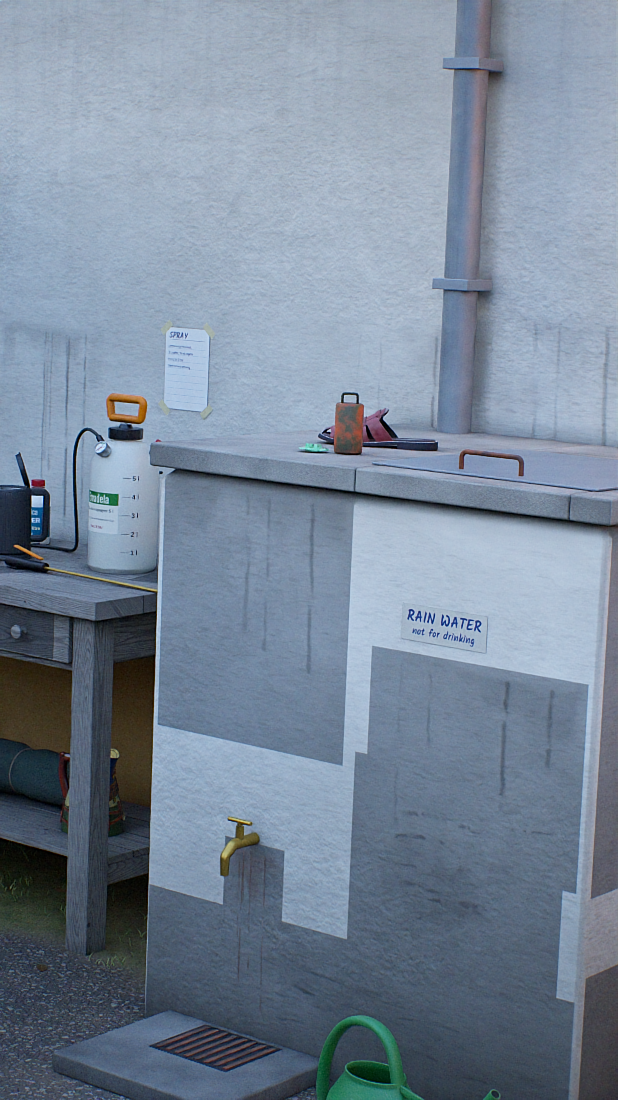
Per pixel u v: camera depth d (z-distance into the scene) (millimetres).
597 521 4219
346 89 5594
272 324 5800
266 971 4831
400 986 4614
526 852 4398
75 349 6230
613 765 4348
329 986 4729
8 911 5799
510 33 5291
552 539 4300
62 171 6202
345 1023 4288
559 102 5227
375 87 5540
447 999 4544
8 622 5527
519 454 4890
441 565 4462
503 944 4449
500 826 4430
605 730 4308
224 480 4801
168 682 4931
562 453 5000
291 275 5749
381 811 4605
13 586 5480
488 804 4443
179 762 4932
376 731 4596
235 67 5801
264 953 4830
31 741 6467
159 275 6020
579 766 4307
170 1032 4870
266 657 4756
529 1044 4432
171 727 4937
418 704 4526
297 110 5692
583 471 4603
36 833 5719
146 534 5739
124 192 6070
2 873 6082
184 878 4952
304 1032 4781
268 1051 4775
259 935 4834
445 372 5358
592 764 4294
